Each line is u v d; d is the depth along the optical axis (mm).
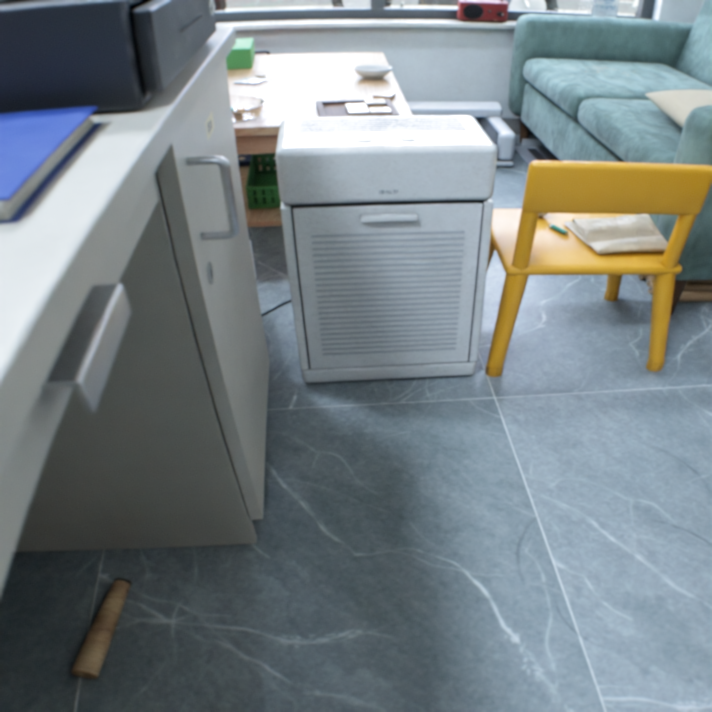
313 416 1262
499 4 2291
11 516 268
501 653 879
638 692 831
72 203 337
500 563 1005
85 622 880
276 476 1134
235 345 877
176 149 579
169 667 834
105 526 945
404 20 2331
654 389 1364
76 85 452
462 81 2524
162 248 636
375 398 1311
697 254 1415
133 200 389
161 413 794
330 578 971
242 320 959
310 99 1566
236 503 938
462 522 1069
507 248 1280
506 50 2451
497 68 2501
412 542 1033
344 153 996
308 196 1040
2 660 816
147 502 914
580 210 1122
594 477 1159
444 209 1088
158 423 805
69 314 284
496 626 914
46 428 316
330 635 892
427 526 1060
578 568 1001
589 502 1112
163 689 806
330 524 1055
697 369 1425
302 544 1020
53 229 311
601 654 879
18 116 427
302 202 1048
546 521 1076
